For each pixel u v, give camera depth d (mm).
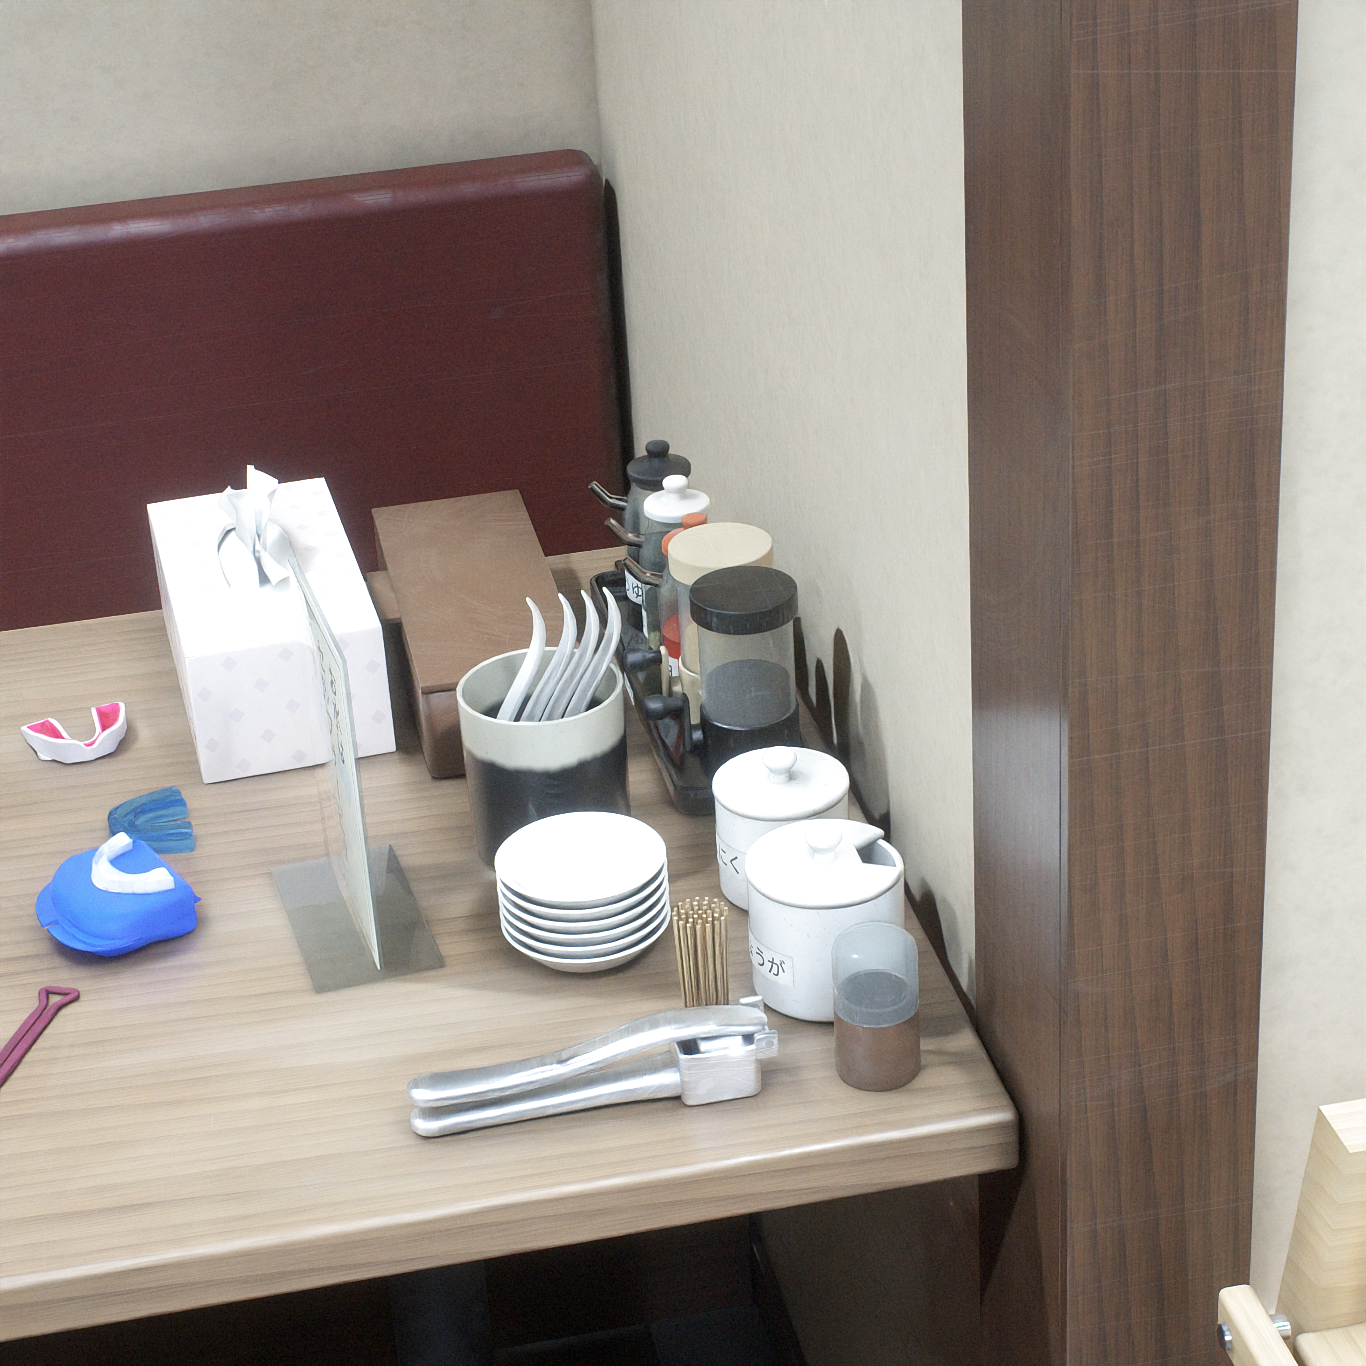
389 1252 1424
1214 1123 1408
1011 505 1334
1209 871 1343
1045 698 1324
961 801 1556
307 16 2361
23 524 2416
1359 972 1400
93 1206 1437
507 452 2471
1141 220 1195
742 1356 2405
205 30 2350
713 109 1954
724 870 1633
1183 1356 1469
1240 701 1306
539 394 2454
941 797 1599
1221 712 1306
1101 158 1180
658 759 1770
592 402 2466
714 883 1664
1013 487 1327
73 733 1864
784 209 1780
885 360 1582
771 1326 2396
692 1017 1475
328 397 2419
